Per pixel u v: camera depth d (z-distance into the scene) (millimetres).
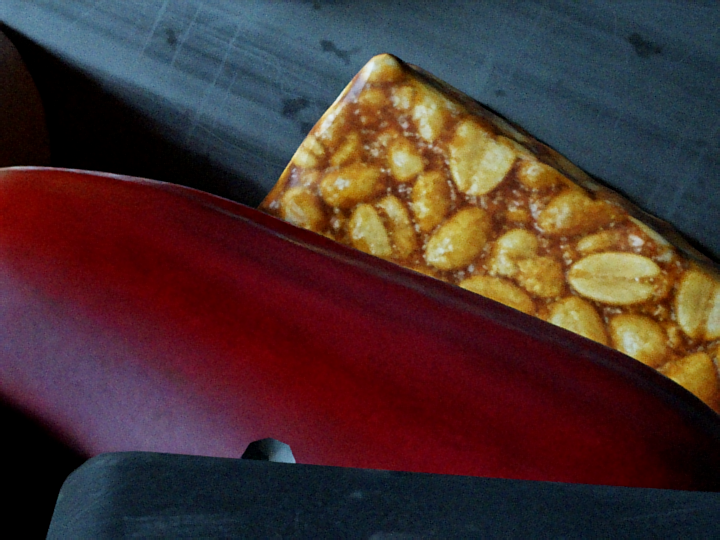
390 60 225
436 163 223
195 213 164
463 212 222
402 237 225
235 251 160
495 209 221
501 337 160
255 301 157
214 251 159
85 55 254
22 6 257
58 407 154
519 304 221
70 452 153
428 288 166
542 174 219
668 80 227
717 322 213
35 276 156
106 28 253
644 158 229
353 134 226
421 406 151
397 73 224
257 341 153
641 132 229
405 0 238
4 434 156
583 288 218
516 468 148
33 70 257
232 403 151
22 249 158
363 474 81
